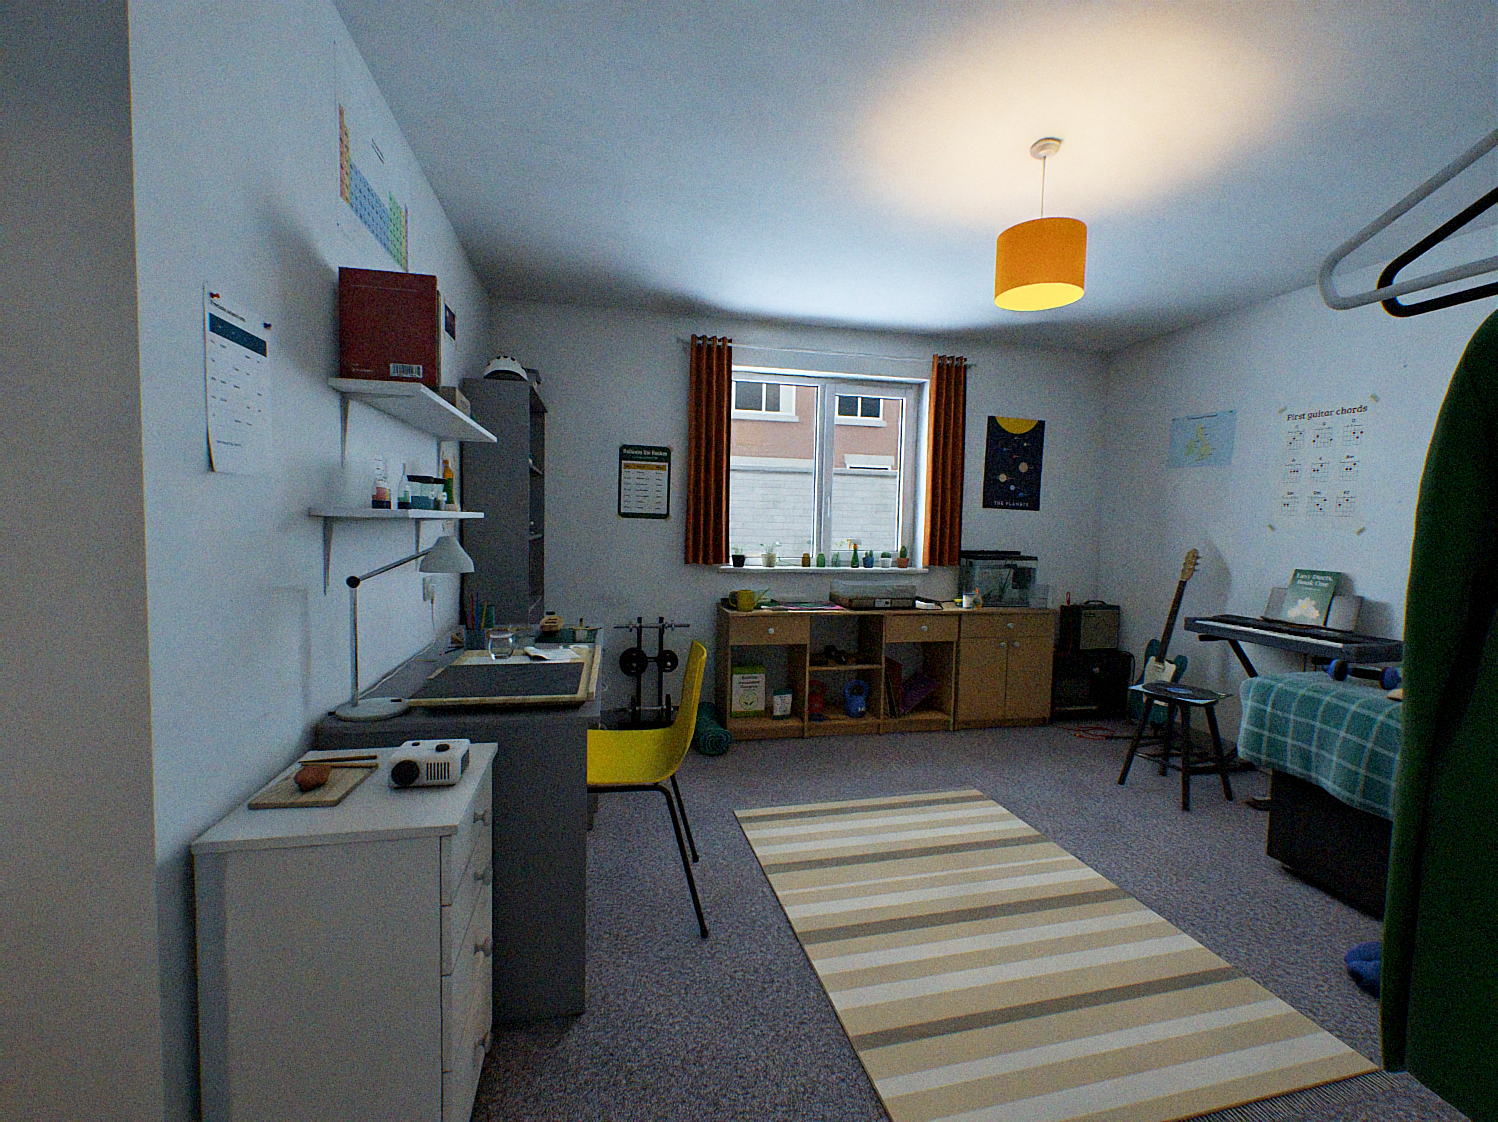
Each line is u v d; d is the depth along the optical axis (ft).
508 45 5.464
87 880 3.084
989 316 12.239
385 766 4.371
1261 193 7.581
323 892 3.471
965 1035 5.137
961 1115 4.439
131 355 2.992
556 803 5.138
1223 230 8.533
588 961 5.926
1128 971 5.923
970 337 13.630
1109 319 12.259
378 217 6.067
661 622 12.543
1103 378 14.521
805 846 8.076
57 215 2.902
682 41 5.374
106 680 3.050
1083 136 6.555
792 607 12.202
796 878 7.346
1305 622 9.993
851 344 13.246
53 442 2.950
